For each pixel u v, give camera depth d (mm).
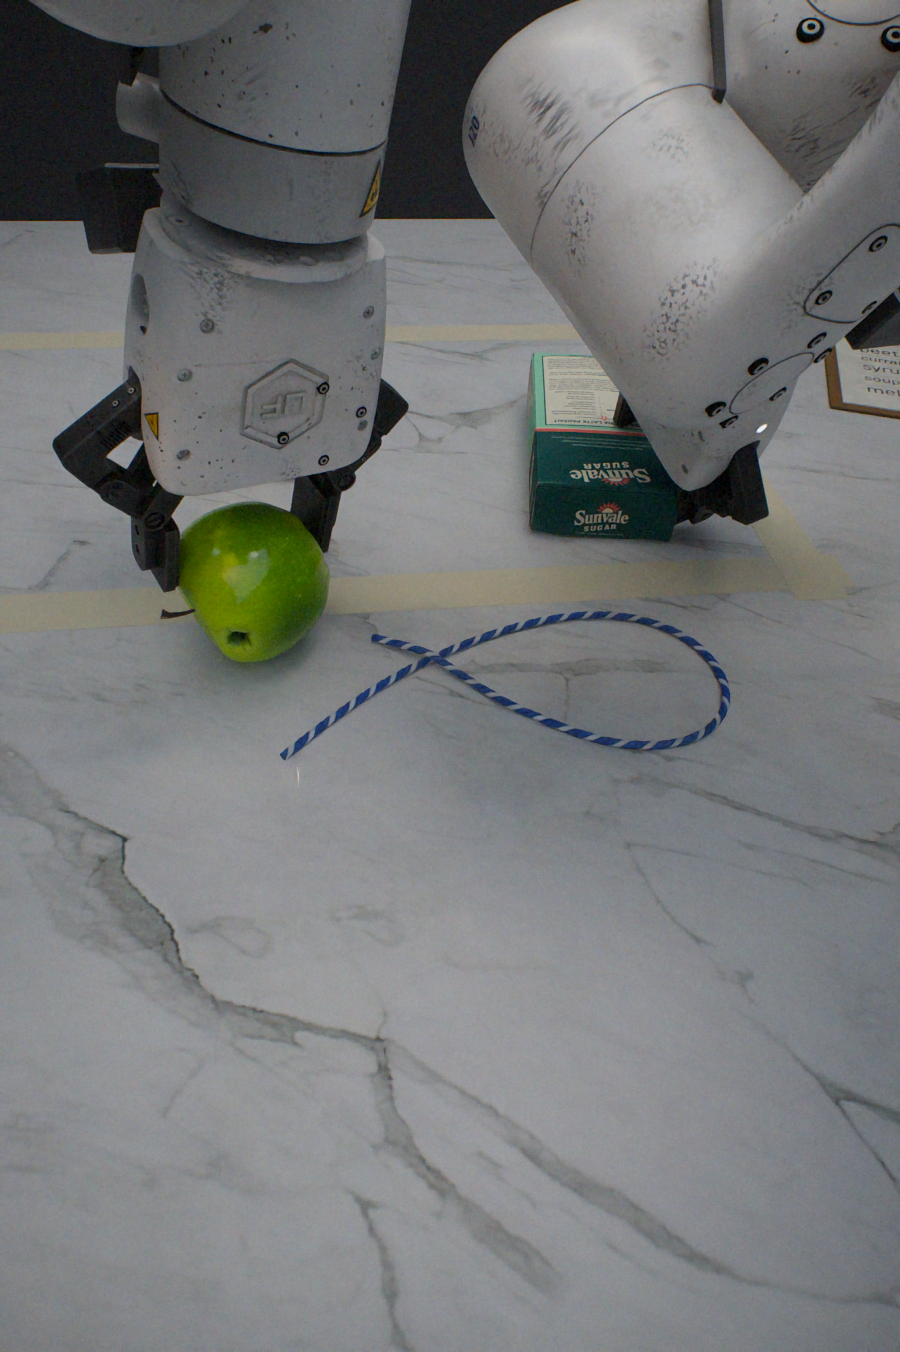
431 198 973
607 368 270
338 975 325
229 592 390
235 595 390
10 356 698
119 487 347
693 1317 252
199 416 321
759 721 427
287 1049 304
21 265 846
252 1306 251
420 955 332
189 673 439
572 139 248
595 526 527
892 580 514
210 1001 316
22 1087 292
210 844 365
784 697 439
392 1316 250
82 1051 301
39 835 366
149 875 353
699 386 247
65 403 643
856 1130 290
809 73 247
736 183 232
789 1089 299
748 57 254
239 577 389
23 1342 244
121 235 345
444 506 556
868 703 438
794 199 235
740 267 222
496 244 931
